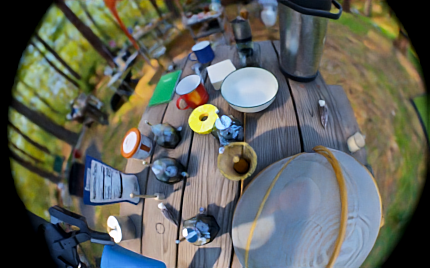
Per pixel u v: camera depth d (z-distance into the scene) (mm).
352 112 480
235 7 3657
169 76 538
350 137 413
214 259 193
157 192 312
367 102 775
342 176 83
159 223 267
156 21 2208
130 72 2387
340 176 85
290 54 270
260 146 288
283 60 315
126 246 244
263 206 126
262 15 1859
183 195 299
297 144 261
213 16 1075
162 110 455
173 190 302
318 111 274
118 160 1523
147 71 2546
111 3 834
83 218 73
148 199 310
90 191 178
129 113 1947
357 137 395
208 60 498
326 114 248
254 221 119
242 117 339
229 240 211
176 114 419
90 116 1917
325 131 247
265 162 269
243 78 364
